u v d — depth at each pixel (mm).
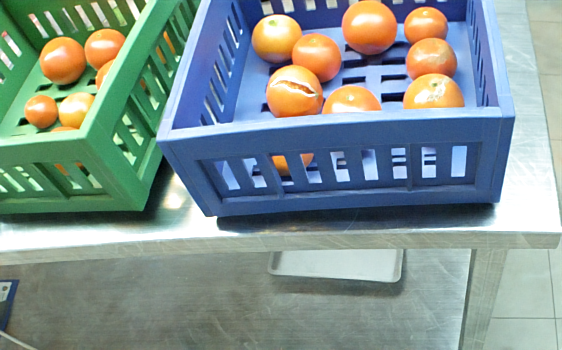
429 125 402
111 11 577
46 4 558
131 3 690
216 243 530
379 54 581
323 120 399
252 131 401
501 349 1412
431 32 546
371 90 560
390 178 477
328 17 590
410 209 518
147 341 1166
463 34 589
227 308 1185
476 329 842
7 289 1240
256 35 545
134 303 1204
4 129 587
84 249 537
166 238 523
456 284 1176
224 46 519
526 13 624
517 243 522
